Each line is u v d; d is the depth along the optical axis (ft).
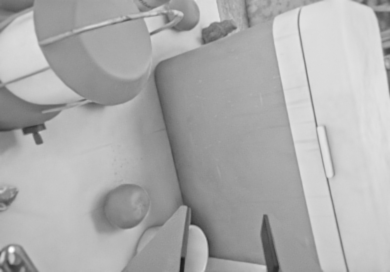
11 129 1.349
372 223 1.546
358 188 1.541
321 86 1.537
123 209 1.596
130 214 1.607
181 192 2.132
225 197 1.948
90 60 0.918
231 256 2.021
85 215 1.615
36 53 0.984
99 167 1.703
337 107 1.520
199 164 2.007
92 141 1.690
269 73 1.655
